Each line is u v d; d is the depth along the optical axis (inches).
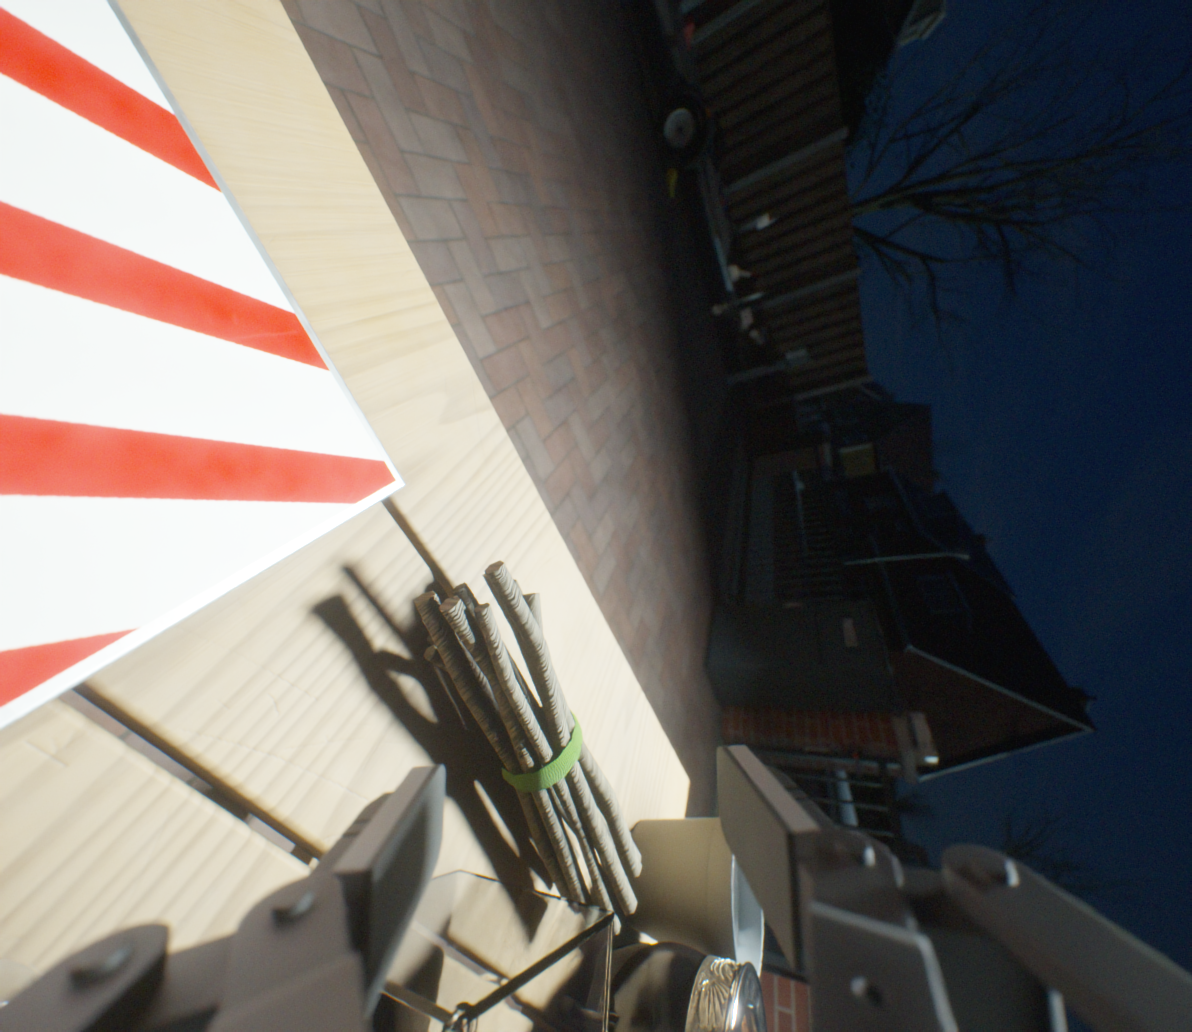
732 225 175.18
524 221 60.89
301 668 6.16
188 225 5.63
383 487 7.54
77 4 5.02
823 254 230.24
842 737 93.46
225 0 6.74
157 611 4.78
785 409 267.71
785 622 102.70
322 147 7.83
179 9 6.15
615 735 13.72
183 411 5.27
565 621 12.27
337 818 6.26
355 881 2.61
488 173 54.56
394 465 7.84
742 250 240.81
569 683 11.95
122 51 5.31
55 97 4.73
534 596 8.19
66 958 2.02
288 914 2.23
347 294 7.80
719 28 196.33
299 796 5.89
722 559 138.24
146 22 5.78
